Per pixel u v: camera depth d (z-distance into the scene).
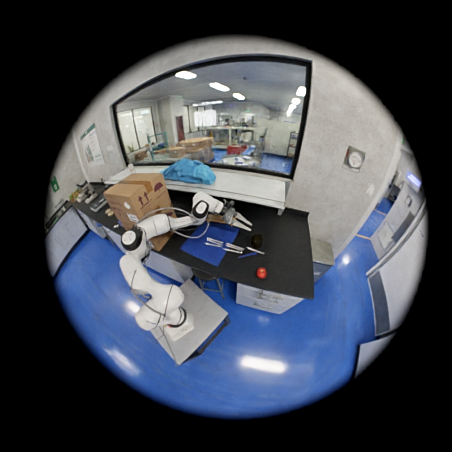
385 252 1.559
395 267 0.949
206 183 0.937
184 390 0.642
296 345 1.022
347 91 0.407
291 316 1.266
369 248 1.922
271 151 5.846
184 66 0.561
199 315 0.733
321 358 0.856
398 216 1.314
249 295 1.005
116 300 1.236
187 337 0.625
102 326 0.917
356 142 0.630
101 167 1.626
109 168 1.581
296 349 0.989
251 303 1.156
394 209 1.429
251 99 5.803
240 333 1.155
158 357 0.871
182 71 0.615
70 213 1.492
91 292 1.198
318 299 1.381
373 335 0.833
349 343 0.890
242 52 0.425
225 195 0.844
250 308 1.355
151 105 3.570
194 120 9.439
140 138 5.606
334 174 0.861
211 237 0.995
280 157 5.890
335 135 0.672
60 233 1.260
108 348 0.736
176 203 1.329
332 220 1.133
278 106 7.375
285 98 4.432
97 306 1.086
